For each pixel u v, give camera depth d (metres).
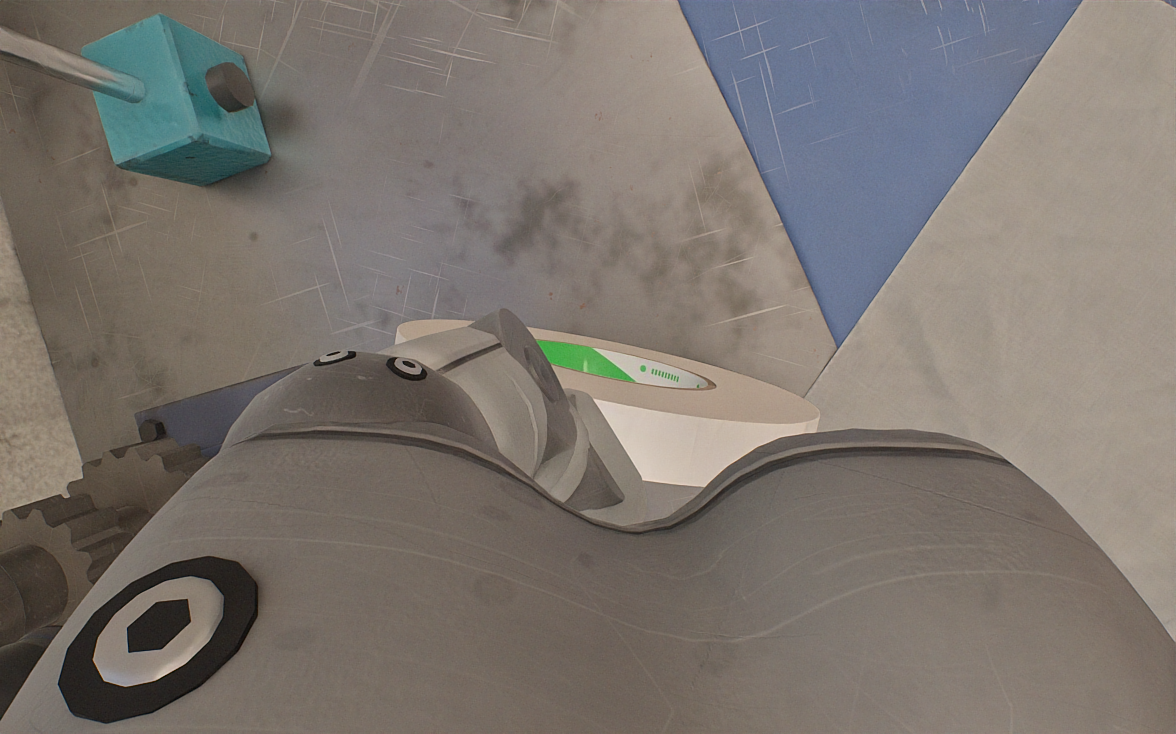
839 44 0.299
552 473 0.099
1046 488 0.301
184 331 0.378
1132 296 0.287
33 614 0.235
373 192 0.349
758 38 0.305
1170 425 0.289
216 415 0.366
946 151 0.295
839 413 0.314
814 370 0.316
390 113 0.343
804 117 0.305
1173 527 0.293
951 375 0.303
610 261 0.329
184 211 0.371
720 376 0.277
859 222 0.305
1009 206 0.291
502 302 0.341
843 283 0.309
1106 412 0.293
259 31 0.352
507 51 0.328
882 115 0.298
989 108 0.290
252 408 0.054
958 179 0.294
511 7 0.326
